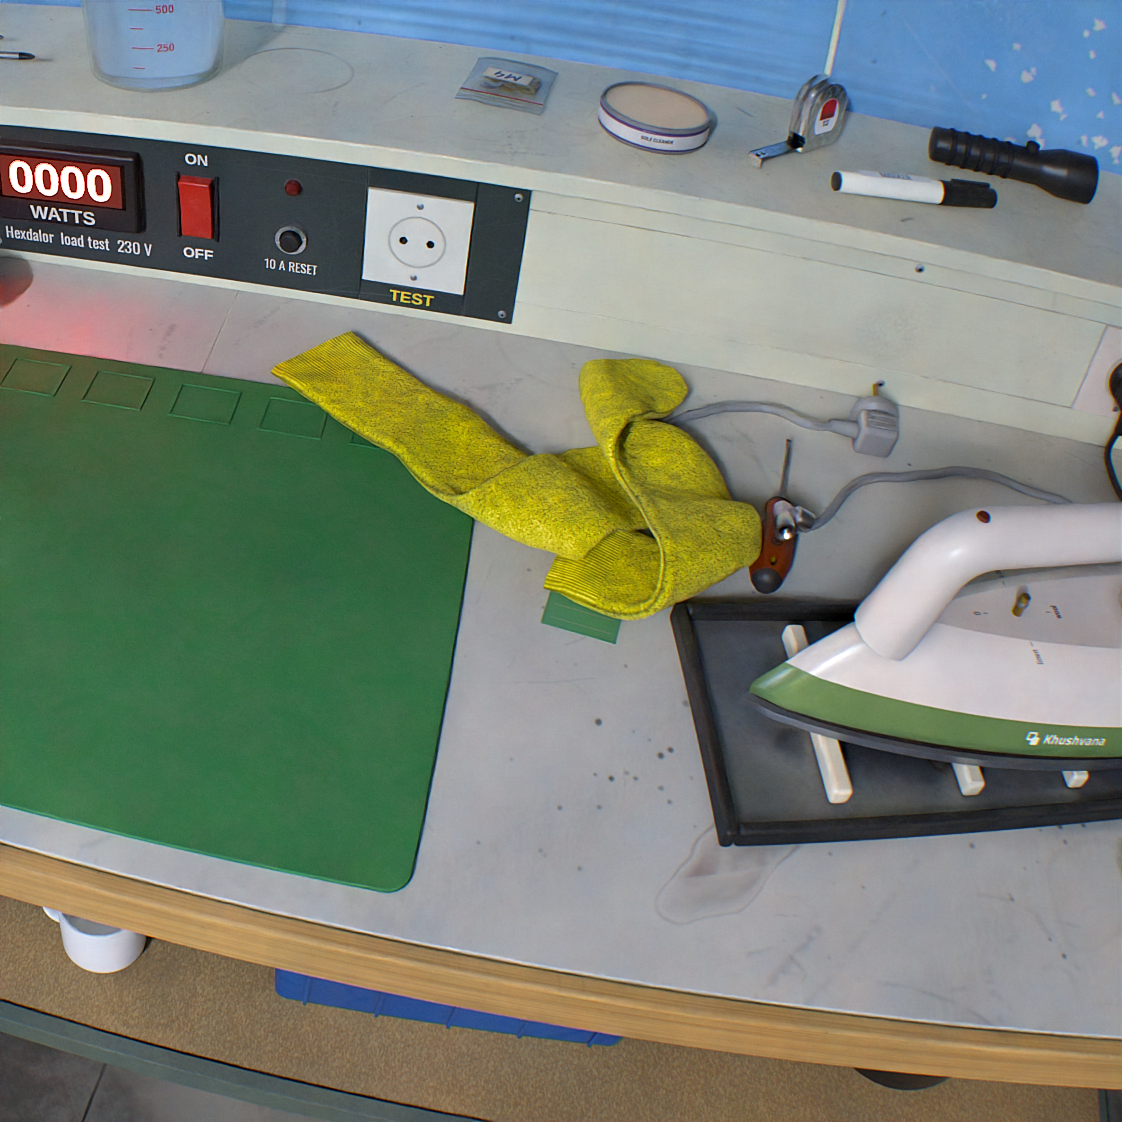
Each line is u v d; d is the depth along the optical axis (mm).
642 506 679
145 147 883
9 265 984
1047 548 467
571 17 900
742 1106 1005
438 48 939
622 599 655
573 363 841
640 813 558
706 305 797
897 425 721
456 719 617
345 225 864
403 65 914
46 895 579
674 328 818
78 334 904
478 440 768
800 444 756
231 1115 1235
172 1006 1181
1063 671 488
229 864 563
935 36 782
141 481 773
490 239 829
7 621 690
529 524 690
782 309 775
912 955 469
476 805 575
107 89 902
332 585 694
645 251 792
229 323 903
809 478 730
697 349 820
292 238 874
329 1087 1094
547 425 791
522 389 822
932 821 508
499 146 803
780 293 769
